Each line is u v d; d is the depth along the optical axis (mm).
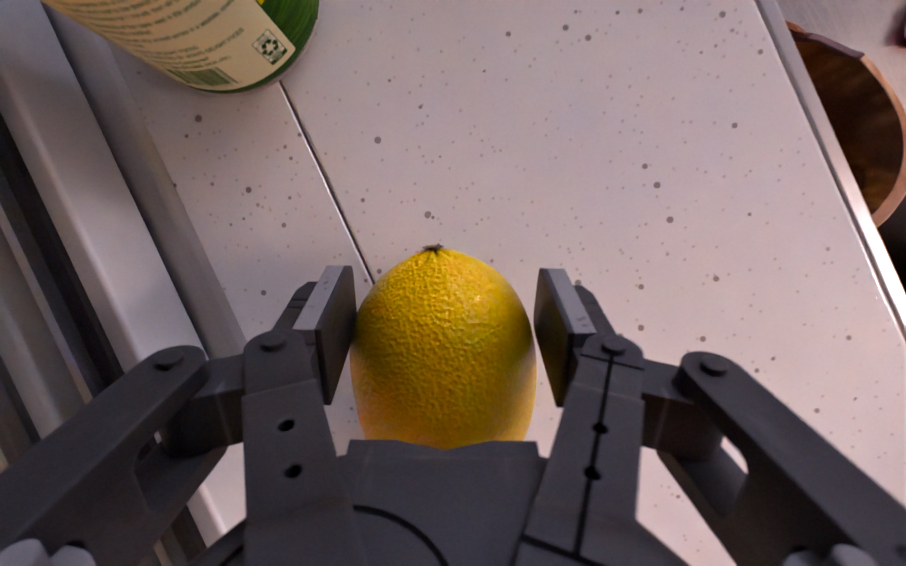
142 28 125
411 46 174
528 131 173
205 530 144
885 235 277
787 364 172
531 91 172
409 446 76
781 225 170
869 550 60
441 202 175
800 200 169
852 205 169
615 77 170
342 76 175
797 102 168
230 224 180
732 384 89
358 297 178
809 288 170
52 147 146
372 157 176
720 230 171
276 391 77
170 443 93
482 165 174
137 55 146
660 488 176
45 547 63
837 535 63
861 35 335
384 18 174
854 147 265
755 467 76
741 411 82
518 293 175
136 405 80
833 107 269
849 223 169
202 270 179
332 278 127
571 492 61
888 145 248
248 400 75
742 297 171
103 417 78
